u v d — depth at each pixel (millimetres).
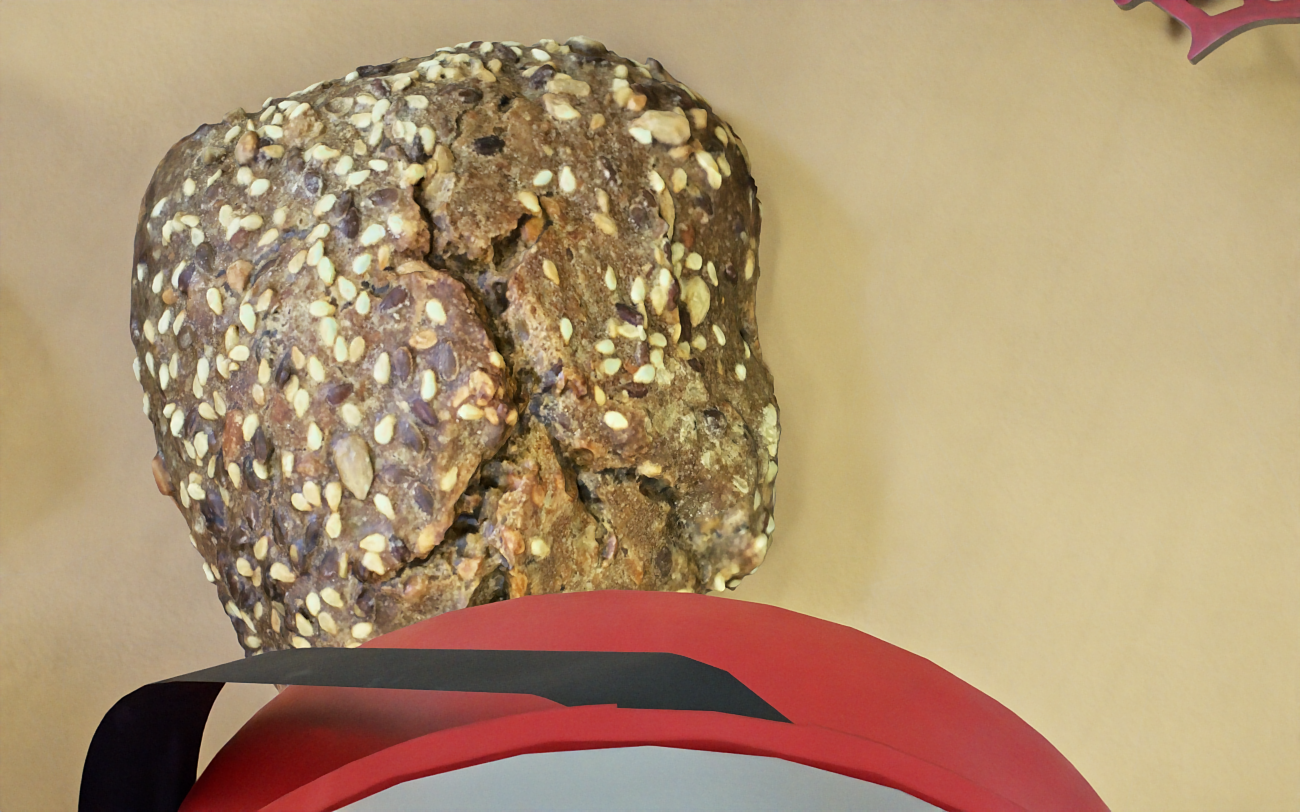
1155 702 445
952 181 455
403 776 127
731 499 421
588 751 125
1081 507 449
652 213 417
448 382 395
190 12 444
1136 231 458
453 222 404
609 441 405
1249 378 456
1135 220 458
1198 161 461
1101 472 450
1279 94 465
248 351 400
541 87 422
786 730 128
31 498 428
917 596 443
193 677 166
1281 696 447
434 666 151
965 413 449
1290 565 451
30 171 436
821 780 124
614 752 125
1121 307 455
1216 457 453
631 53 452
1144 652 446
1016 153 457
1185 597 448
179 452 412
